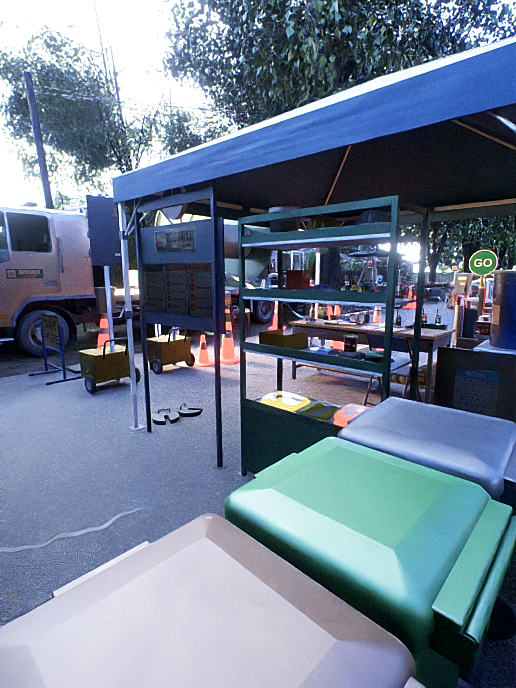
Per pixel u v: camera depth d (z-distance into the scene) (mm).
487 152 3369
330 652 504
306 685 464
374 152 3760
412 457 1089
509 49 1273
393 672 490
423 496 852
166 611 565
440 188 3972
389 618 608
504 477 980
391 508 809
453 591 630
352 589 651
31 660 495
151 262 2992
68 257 6385
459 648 586
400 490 876
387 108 1559
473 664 577
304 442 2205
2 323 5782
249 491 886
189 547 697
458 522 779
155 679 470
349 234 1844
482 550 722
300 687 461
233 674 476
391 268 1726
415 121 1496
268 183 3931
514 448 1139
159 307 3002
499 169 3505
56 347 4968
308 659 494
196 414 3711
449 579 654
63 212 6281
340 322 4573
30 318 6135
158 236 2882
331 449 1081
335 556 691
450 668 861
